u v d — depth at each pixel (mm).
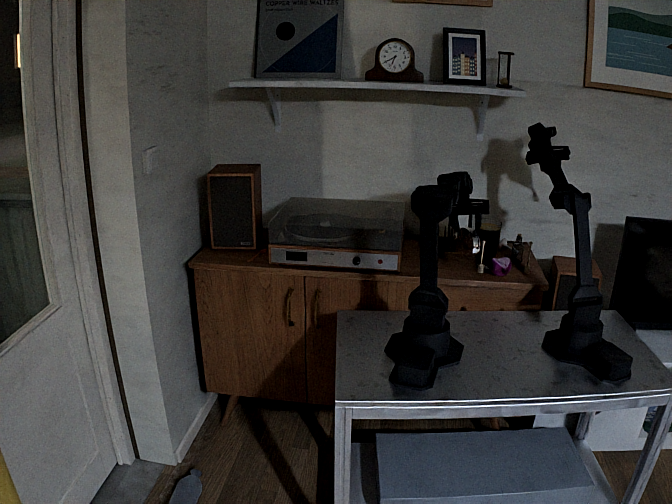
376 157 2103
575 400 1293
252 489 1866
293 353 1965
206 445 2080
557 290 1895
